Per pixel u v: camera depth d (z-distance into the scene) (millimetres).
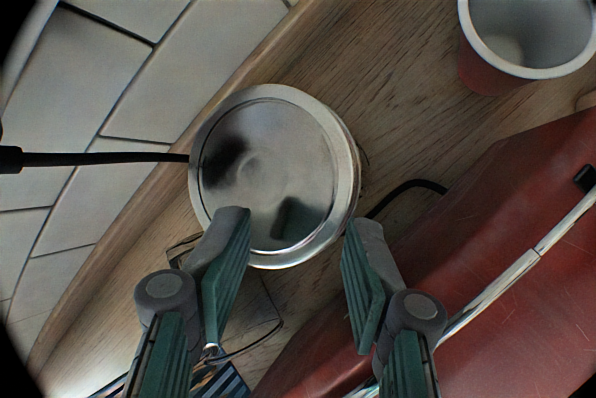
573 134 92
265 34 217
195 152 150
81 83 145
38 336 363
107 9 124
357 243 99
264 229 140
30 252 223
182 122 237
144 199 279
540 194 92
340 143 127
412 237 191
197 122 247
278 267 140
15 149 99
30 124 139
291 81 272
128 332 363
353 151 140
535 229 93
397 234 252
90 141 183
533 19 176
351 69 255
